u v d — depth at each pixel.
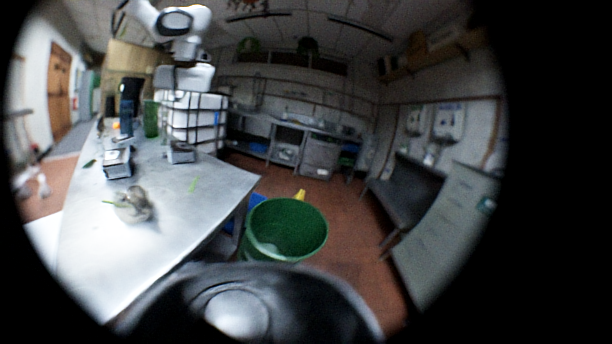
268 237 0.387
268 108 2.704
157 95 1.395
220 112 1.724
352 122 2.017
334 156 1.692
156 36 0.175
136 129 0.515
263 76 2.689
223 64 3.083
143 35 1.554
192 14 0.193
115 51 0.741
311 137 1.833
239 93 2.954
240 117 2.330
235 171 0.434
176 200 0.211
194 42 0.250
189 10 0.180
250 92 2.843
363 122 1.898
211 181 0.340
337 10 0.845
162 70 0.266
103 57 1.445
